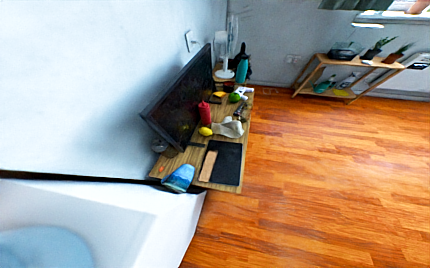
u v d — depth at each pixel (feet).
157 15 1.212
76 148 0.826
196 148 1.897
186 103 1.376
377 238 2.430
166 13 1.322
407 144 3.821
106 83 0.910
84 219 0.513
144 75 1.237
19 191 0.578
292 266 2.186
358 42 3.782
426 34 3.369
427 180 3.139
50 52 0.620
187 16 1.722
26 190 0.581
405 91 4.954
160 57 1.397
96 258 0.442
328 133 4.072
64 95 0.707
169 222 0.702
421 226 2.553
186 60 2.000
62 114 0.718
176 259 1.216
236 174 1.626
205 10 2.234
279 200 2.834
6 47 0.505
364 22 3.363
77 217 0.517
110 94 0.957
